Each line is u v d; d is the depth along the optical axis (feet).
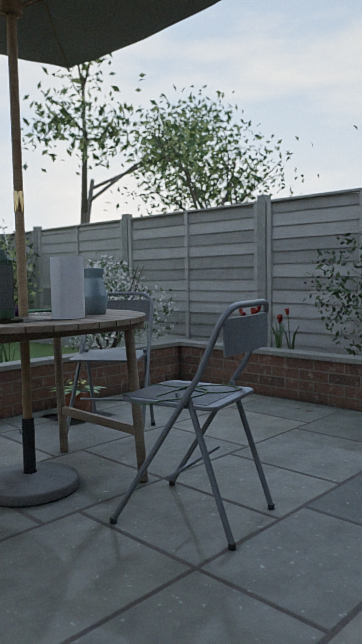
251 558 5.601
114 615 4.705
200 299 17.858
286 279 15.555
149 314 10.278
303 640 4.334
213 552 5.734
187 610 4.747
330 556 5.615
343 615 4.642
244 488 7.438
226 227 16.896
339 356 11.789
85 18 9.060
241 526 6.318
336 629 4.472
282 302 15.672
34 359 12.086
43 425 10.792
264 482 6.765
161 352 14.541
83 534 6.186
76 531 6.261
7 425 10.834
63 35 9.853
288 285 15.503
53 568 5.472
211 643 4.317
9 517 6.656
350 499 7.018
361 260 13.102
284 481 7.666
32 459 7.490
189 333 18.278
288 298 15.537
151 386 6.896
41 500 6.991
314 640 4.332
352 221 14.053
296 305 15.395
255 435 9.884
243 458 8.655
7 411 11.433
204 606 4.800
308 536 6.051
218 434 9.983
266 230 15.801
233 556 5.647
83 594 5.015
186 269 18.094
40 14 9.266
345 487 7.414
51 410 12.005
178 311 18.640
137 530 6.259
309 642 4.309
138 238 19.716
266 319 6.569
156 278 19.224
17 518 6.624
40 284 24.325
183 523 6.416
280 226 15.569
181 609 4.762
